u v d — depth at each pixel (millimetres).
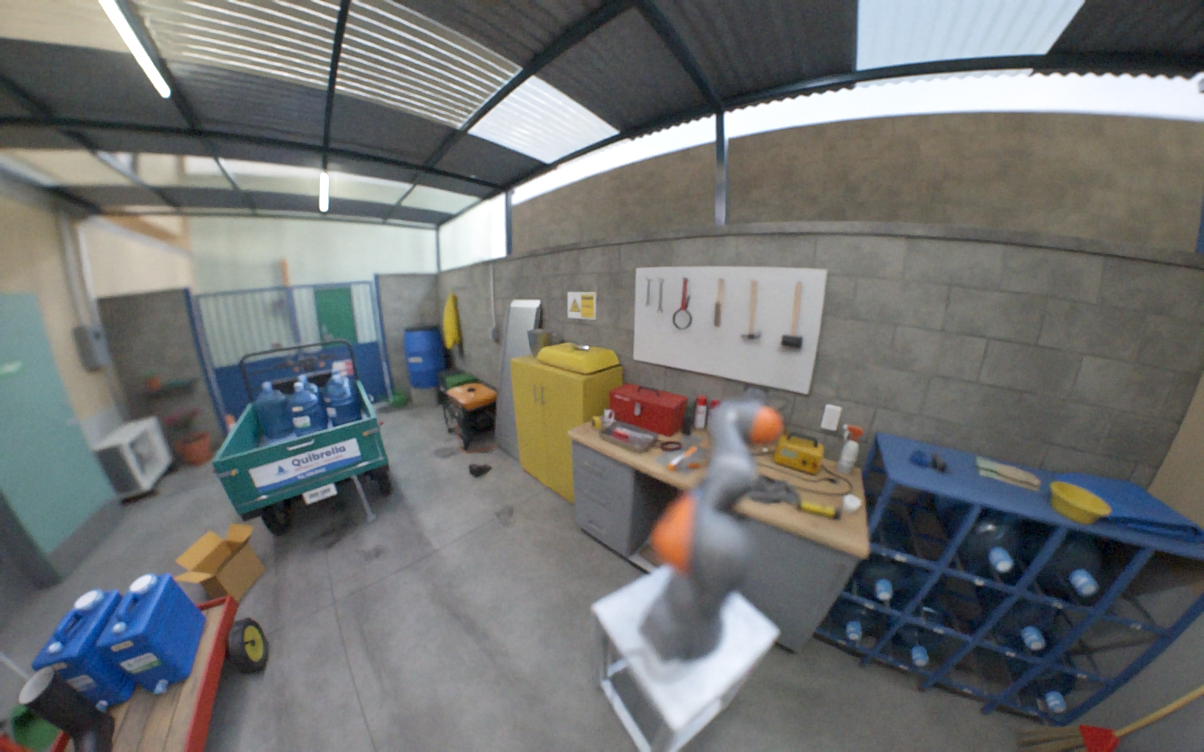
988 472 699
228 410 2361
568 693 928
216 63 2027
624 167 3384
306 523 1623
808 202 2221
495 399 3101
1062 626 486
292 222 4374
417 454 2759
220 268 3512
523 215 4890
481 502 2160
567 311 2361
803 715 750
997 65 503
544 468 2312
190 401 1974
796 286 1214
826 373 1250
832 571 839
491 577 1505
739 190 2597
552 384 1995
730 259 1452
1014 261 648
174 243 2786
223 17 1484
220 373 2260
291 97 965
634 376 2043
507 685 938
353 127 1392
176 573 894
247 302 4021
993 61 507
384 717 707
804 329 1259
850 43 743
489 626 1206
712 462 754
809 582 902
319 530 1594
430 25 2864
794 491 1049
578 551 1751
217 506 1503
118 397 1317
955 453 867
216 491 1649
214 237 3311
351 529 1675
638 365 2001
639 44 991
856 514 905
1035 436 662
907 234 895
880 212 1858
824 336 1227
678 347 1739
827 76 950
